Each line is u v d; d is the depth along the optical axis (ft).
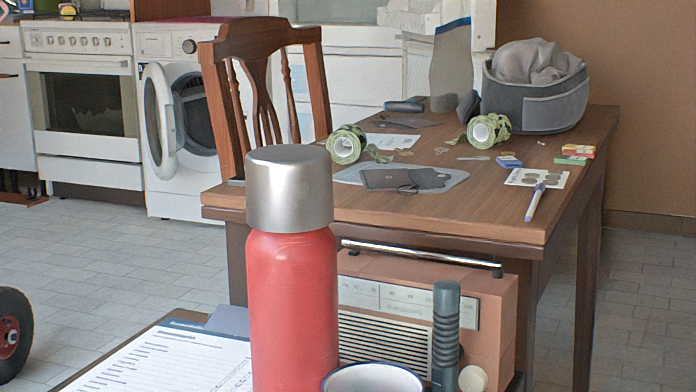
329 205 2.185
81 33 11.259
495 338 2.522
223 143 4.827
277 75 10.026
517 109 4.544
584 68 4.889
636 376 6.825
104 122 11.986
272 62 10.009
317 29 5.940
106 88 13.145
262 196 2.122
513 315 2.647
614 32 10.149
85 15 11.236
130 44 10.965
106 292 8.811
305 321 2.194
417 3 8.489
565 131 4.765
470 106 4.786
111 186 11.685
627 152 10.450
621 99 10.316
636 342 7.442
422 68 8.627
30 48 11.705
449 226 3.123
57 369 7.104
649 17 9.941
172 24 10.368
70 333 7.815
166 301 8.543
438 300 2.281
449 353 2.315
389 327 2.683
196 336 3.082
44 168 12.133
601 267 9.315
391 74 9.458
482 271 2.686
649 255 9.678
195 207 10.977
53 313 8.284
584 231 5.714
